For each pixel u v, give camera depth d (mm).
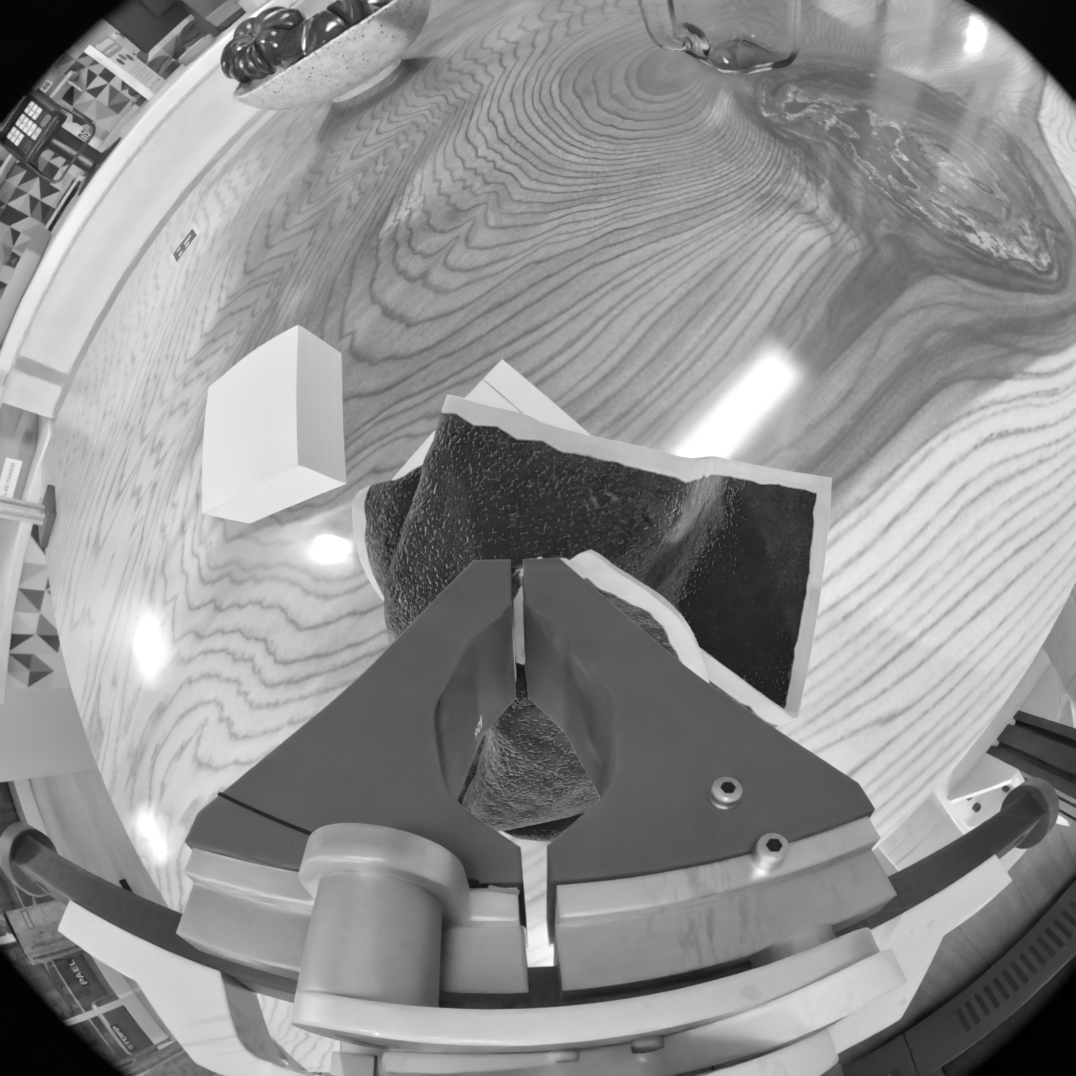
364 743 58
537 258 203
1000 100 122
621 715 65
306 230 264
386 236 236
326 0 305
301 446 187
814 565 152
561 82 222
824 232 164
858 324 157
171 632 251
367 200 249
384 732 61
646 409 179
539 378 194
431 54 278
